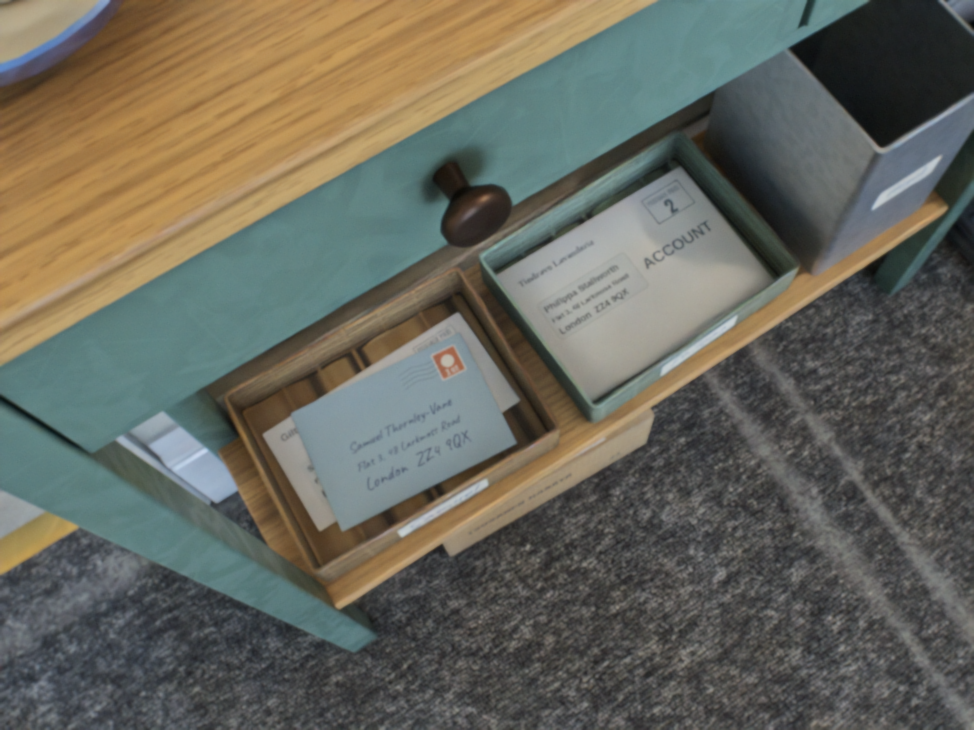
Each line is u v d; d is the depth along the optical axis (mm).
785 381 1186
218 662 1066
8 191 300
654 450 1155
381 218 385
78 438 383
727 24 420
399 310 952
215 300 363
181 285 343
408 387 945
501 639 1075
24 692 1054
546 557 1109
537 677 1060
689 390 1183
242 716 1045
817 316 1218
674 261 997
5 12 317
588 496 1135
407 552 895
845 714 1044
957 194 1005
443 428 930
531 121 391
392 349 965
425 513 868
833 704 1048
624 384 951
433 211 404
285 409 942
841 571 1101
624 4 340
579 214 1015
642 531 1119
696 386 1185
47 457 381
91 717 1045
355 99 312
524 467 925
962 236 1238
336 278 402
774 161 937
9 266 290
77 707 1048
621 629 1079
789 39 477
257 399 940
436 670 1063
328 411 936
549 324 971
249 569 634
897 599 1089
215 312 369
